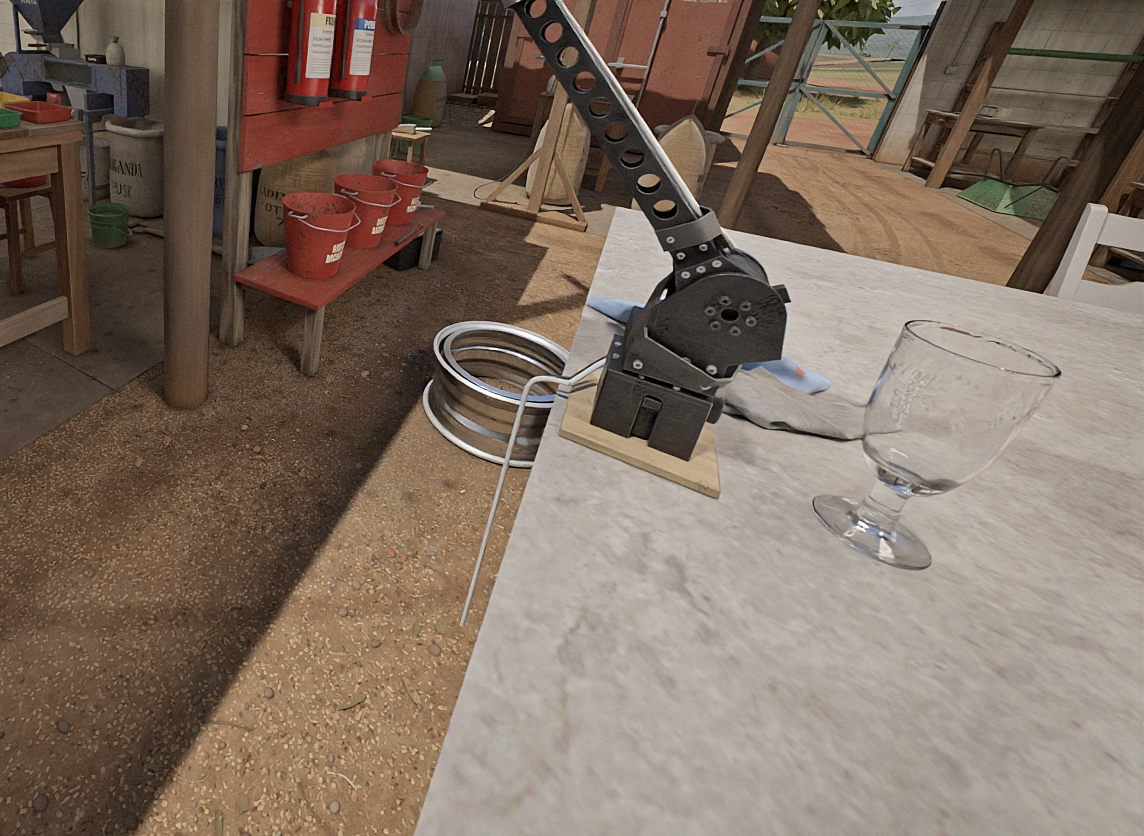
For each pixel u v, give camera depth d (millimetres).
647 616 382
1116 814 298
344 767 970
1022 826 290
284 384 1979
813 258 1116
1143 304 1352
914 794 299
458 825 273
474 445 1718
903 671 360
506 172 5392
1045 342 836
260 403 1871
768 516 474
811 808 290
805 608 396
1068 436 616
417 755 994
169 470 1567
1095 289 1383
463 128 7746
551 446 535
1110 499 527
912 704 342
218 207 3142
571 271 3176
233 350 2155
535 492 479
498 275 3040
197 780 938
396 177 2595
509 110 7531
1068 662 374
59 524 1377
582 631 368
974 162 7318
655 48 6500
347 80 2103
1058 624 400
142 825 881
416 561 1359
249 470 1587
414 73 8401
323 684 1089
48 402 1787
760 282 452
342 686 1089
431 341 2334
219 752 976
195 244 1624
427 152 5996
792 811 288
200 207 1595
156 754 967
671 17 6348
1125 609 416
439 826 272
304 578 1294
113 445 1639
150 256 2906
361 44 2059
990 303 965
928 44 7336
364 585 1289
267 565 1318
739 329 466
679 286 487
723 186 5585
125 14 3802
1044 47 6771
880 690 348
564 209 4342
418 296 2721
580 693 333
